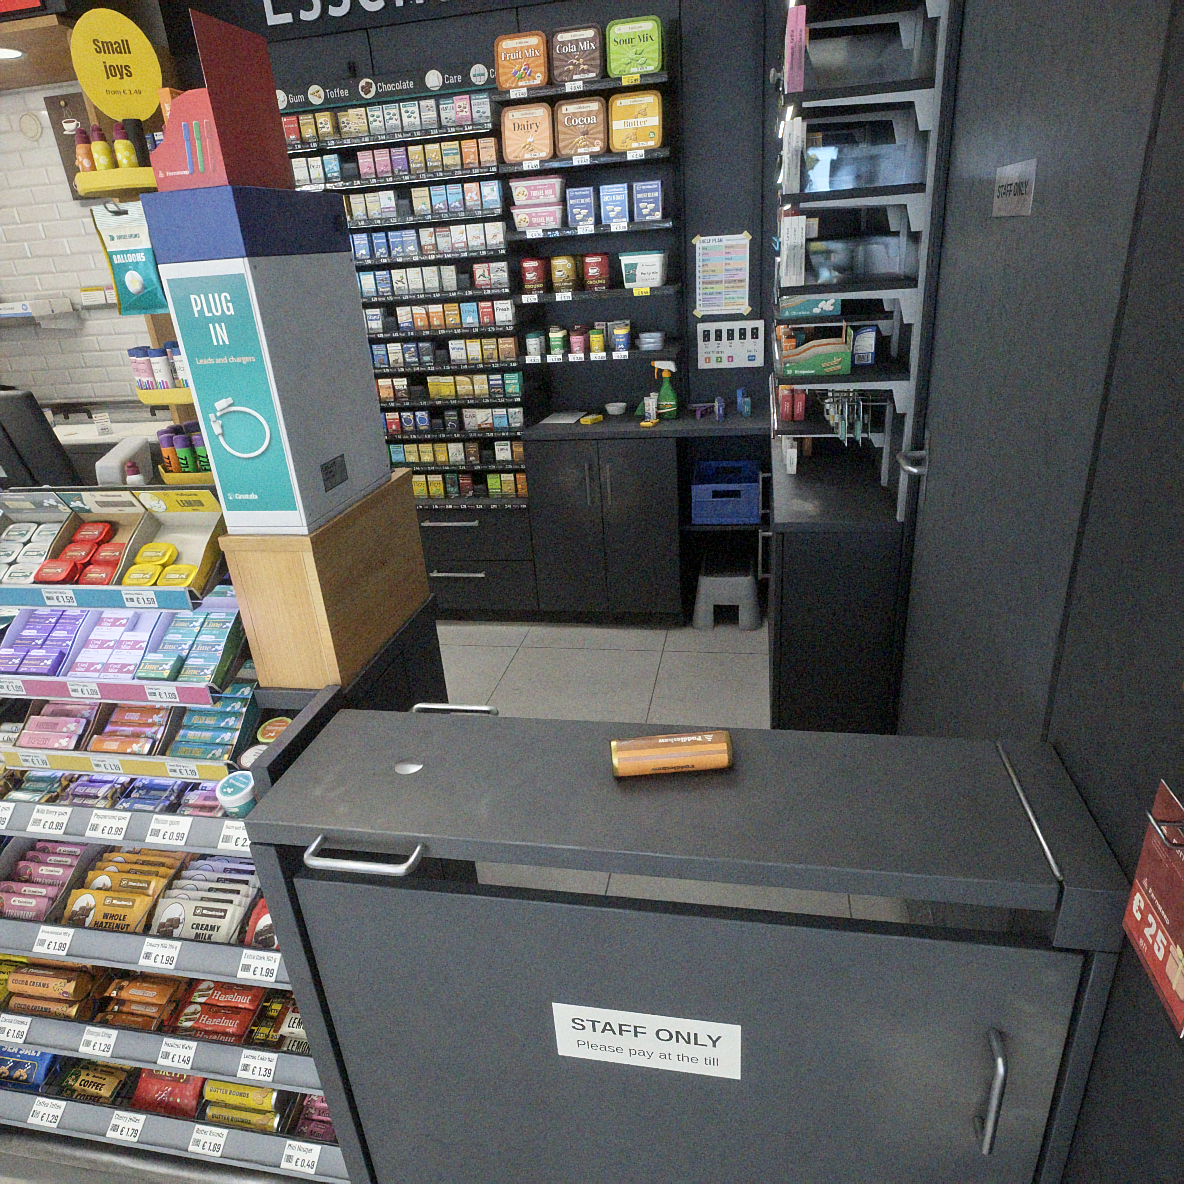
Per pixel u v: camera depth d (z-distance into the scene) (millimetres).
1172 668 673
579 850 838
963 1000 829
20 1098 1431
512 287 3019
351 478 1206
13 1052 1511
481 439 3325
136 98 1157
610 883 2077
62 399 4158
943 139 1567
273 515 1092
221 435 1058
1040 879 753
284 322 1032
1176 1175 657
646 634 3365
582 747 1002
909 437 1843
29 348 4071
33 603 1125
